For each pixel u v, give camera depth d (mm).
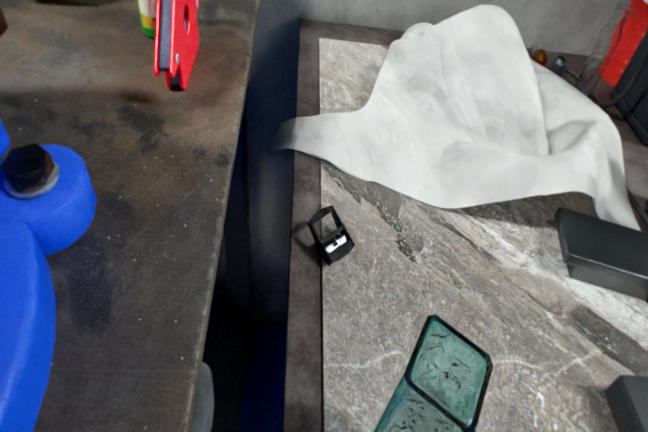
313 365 333
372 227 422
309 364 334
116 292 247
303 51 605
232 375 930
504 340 363
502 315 378
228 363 944
